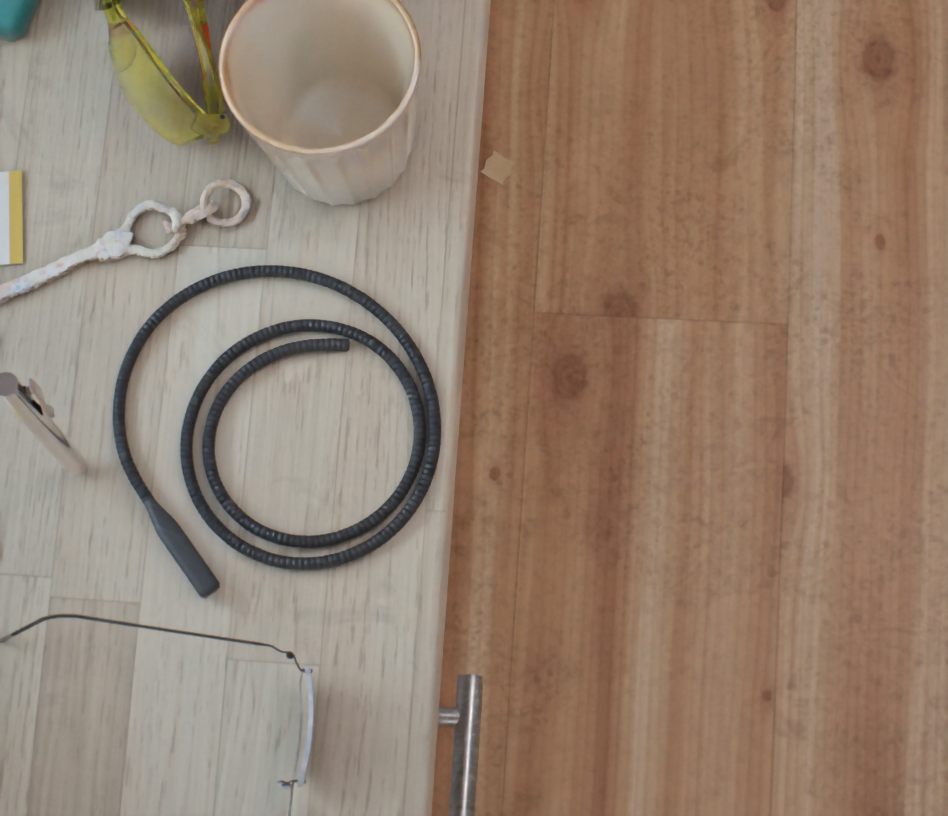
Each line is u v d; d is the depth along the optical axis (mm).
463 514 1845
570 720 1790
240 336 1103
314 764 1037
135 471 1075
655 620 1813
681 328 1889
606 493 1847
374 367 1096
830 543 1829
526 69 1966
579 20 1979
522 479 1853
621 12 1981
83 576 1067
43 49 1154
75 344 1104
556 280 1905
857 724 1782
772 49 1966
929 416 1860
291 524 1073
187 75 1147
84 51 1153
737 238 1913
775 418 1863
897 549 1826
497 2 1987
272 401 1092
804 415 1863
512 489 1850
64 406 1094
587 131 1947
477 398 1875
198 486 1074
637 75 1962
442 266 1111
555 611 1818
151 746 1041
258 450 1085
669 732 1784
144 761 1039
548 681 1800
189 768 1037
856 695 1789
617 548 1833
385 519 1072
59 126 1140
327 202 1120
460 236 1116
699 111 1950
